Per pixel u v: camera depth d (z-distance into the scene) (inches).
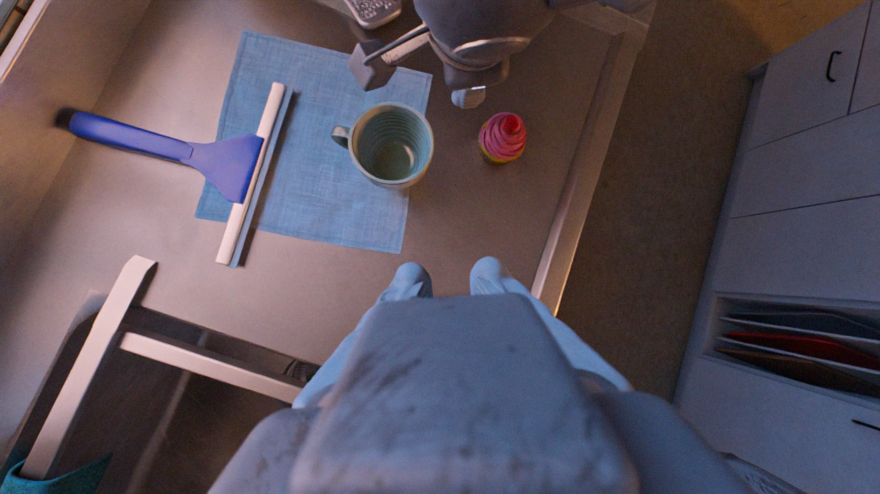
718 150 56.65
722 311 48.80
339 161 15.14
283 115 14.66
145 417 19.72
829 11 62.40
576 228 15.67
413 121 13.66
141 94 14.38
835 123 41.42
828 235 37.82
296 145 14.96
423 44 7.65
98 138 13.10
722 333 48.48
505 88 16.52
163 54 14.65
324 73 15.43
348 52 15.70
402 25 16.16
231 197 13.78
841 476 30.18
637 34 17.85
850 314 36.27
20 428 12.77
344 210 14.96
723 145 56.87
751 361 46.47
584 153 16.13
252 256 14.33
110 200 13.85
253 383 13.87
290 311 14.32
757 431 37.52
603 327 51.19
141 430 19.80
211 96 14.74
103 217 13.76
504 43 4.49
